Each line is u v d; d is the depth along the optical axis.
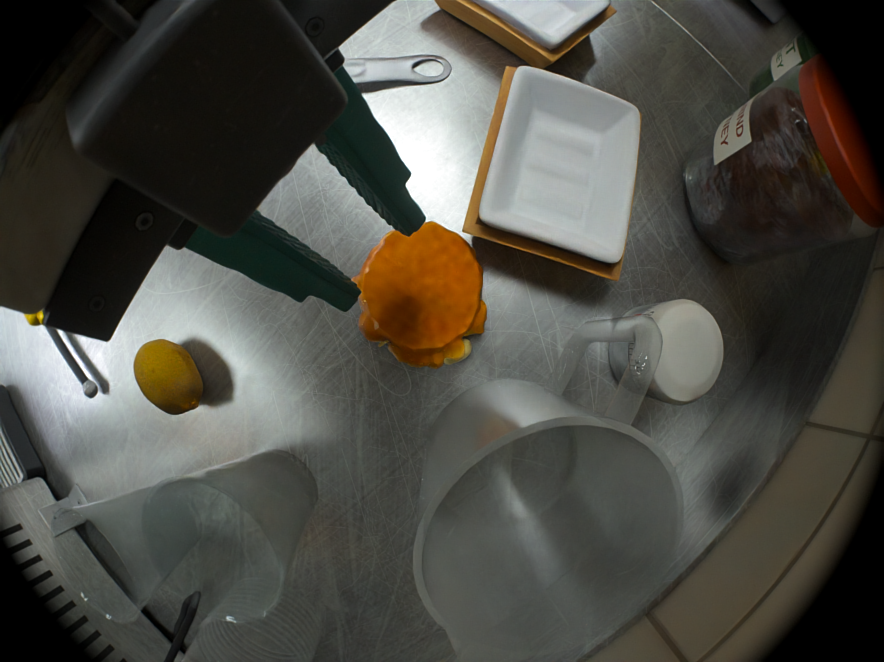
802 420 0.178
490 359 0.273
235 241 0.105
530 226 0.227
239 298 0.278
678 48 0.280
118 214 0.062
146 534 0.273
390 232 0.247
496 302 0.275
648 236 0.274
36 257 0.050
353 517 0.271
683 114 0.277
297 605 0.269
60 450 0.277
